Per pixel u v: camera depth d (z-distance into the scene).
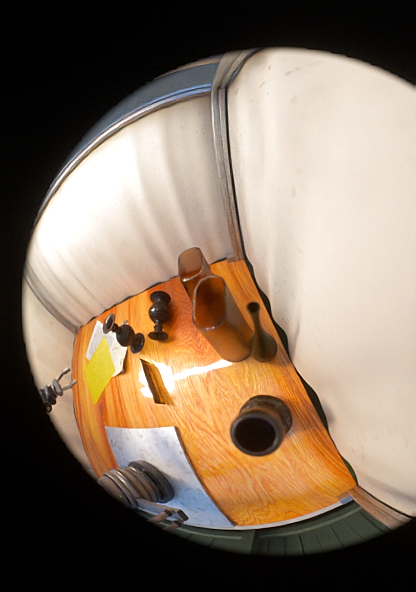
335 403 0.302
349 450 0.240
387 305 0.102
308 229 0.195
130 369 0.426
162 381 0.426
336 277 0.153
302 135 0.107
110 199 0.260
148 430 0.291
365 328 0.134
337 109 0.051
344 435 0.265
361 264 0.114
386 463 0.112
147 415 0.337
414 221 0.058
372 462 0.148
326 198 0.130
